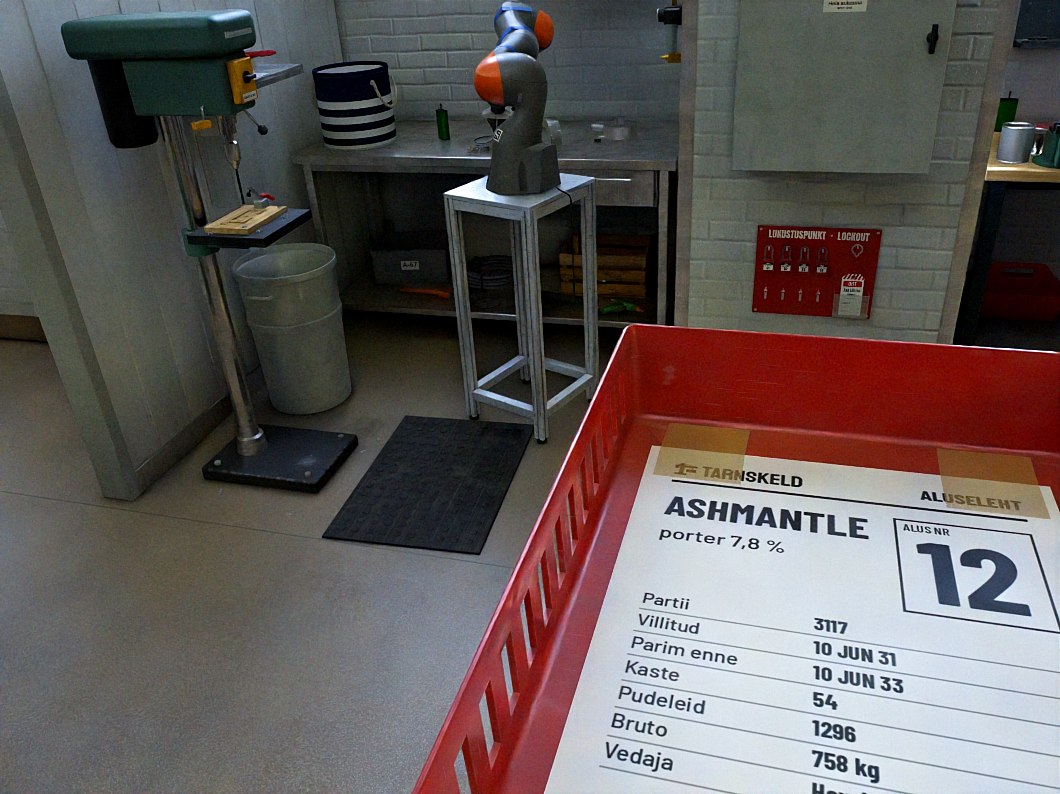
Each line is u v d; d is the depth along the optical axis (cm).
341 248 446.0
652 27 383.7
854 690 34.6
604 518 45.4
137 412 313.6
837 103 266.0
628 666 36.4
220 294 300.3
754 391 51.3
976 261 323.8
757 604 39.1
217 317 302.9
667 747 32.8
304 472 316.0
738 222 314.5
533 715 34.5
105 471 310.9
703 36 287.7
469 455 326.8
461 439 337.2
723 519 44.6
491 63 286.5
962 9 263.6
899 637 36.9
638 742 33.1
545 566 36.7
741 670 35.9
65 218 274.5
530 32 304.0
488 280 418.6
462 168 369.5
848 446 49.9
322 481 314.5
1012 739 32.2
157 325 319.7
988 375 47.0
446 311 405.3
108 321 296.1
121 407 305.7
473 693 28.6
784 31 260.5
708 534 43.7
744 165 282.8
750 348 50.1
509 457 324.1
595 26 390.2
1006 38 263.8
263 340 348.0
